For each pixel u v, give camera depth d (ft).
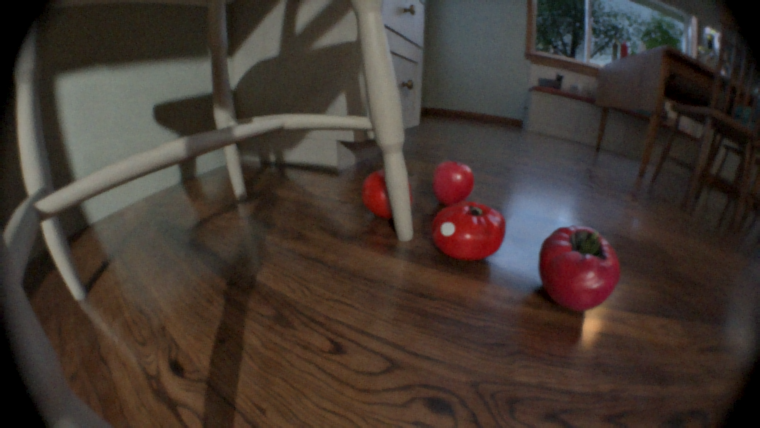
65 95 0.721
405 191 1.086
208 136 0.739
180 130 1.885
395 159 1.010
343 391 0.550
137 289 0.739
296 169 2.269
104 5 0.703
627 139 5.326
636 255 1.045
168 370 0.486
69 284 0.511
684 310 0.600
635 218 1.510
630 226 1.379
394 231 1.301
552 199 1.784
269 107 2.207
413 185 1.923
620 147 5.539
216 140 0.771
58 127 0.740
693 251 1.002
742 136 1.049
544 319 0.748
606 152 5.273
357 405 0.516
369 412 0.500
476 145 3.643
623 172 3.159
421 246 1.181
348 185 1.892
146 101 1.457
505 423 0.447
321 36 1.683
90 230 1.086
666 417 0.277
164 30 1.339
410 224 1.186
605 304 0.762
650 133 2.739
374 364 0.632
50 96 0.595
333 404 0.513
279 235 1.228
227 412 0.436
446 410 0.502
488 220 0.981
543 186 2.065
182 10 1.400
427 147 3.265
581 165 3.137
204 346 0.601
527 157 3.174
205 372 0.522
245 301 0.806
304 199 1.643
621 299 0.768
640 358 0.498
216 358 0.574
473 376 0.587
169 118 1.734
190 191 1.778
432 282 0.955
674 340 0.497
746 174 1.064
